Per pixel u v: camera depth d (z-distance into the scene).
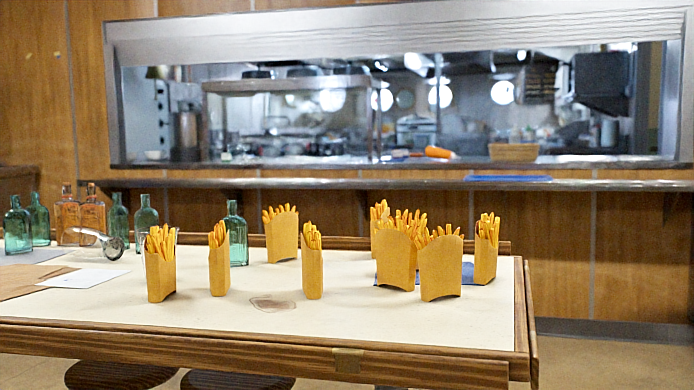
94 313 1.187
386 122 12.997
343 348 0.987
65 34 3.801
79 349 1.107
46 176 3.946
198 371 1.679
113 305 1.239
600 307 3.183
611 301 3.166
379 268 1.331
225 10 3.523
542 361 2.910
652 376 2.725
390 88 12.940
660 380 2.682
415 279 1.313
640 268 3.115
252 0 3.474
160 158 4.076
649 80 4.893
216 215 3.677
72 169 3.893
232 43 3.570
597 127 5.762
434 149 3.596
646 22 3.029
